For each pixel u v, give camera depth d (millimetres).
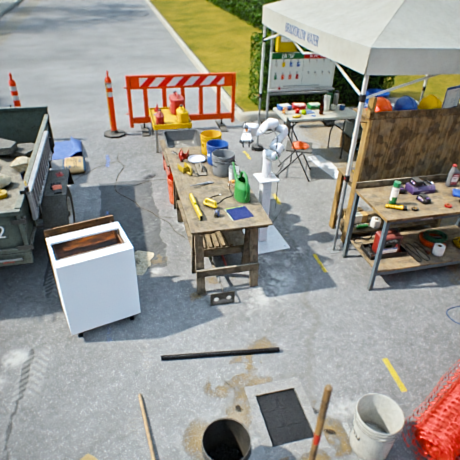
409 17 4190
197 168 4824
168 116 7348
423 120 4458
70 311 3529
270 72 7829
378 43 3821
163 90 7666
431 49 3919
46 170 4703
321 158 7170
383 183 4488
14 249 3709
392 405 2930
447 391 3201
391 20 4077
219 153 4767
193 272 4544
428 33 4086
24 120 5481
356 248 4645
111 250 3484
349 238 4738
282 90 7953
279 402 3320
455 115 4525
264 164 4562
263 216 4034
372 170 4636
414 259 4491
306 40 4971
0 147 5168
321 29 4645
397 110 4490
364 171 4616
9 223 3601
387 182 4494
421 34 4049
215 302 4142
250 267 4281
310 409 3253
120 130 7853
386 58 3850
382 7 4528
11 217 3578
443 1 4558
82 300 3533
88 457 2894
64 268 3306
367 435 2784
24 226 3649
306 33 4962
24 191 3740
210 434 2779
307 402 3303
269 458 2930
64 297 3435
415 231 4946
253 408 3244
